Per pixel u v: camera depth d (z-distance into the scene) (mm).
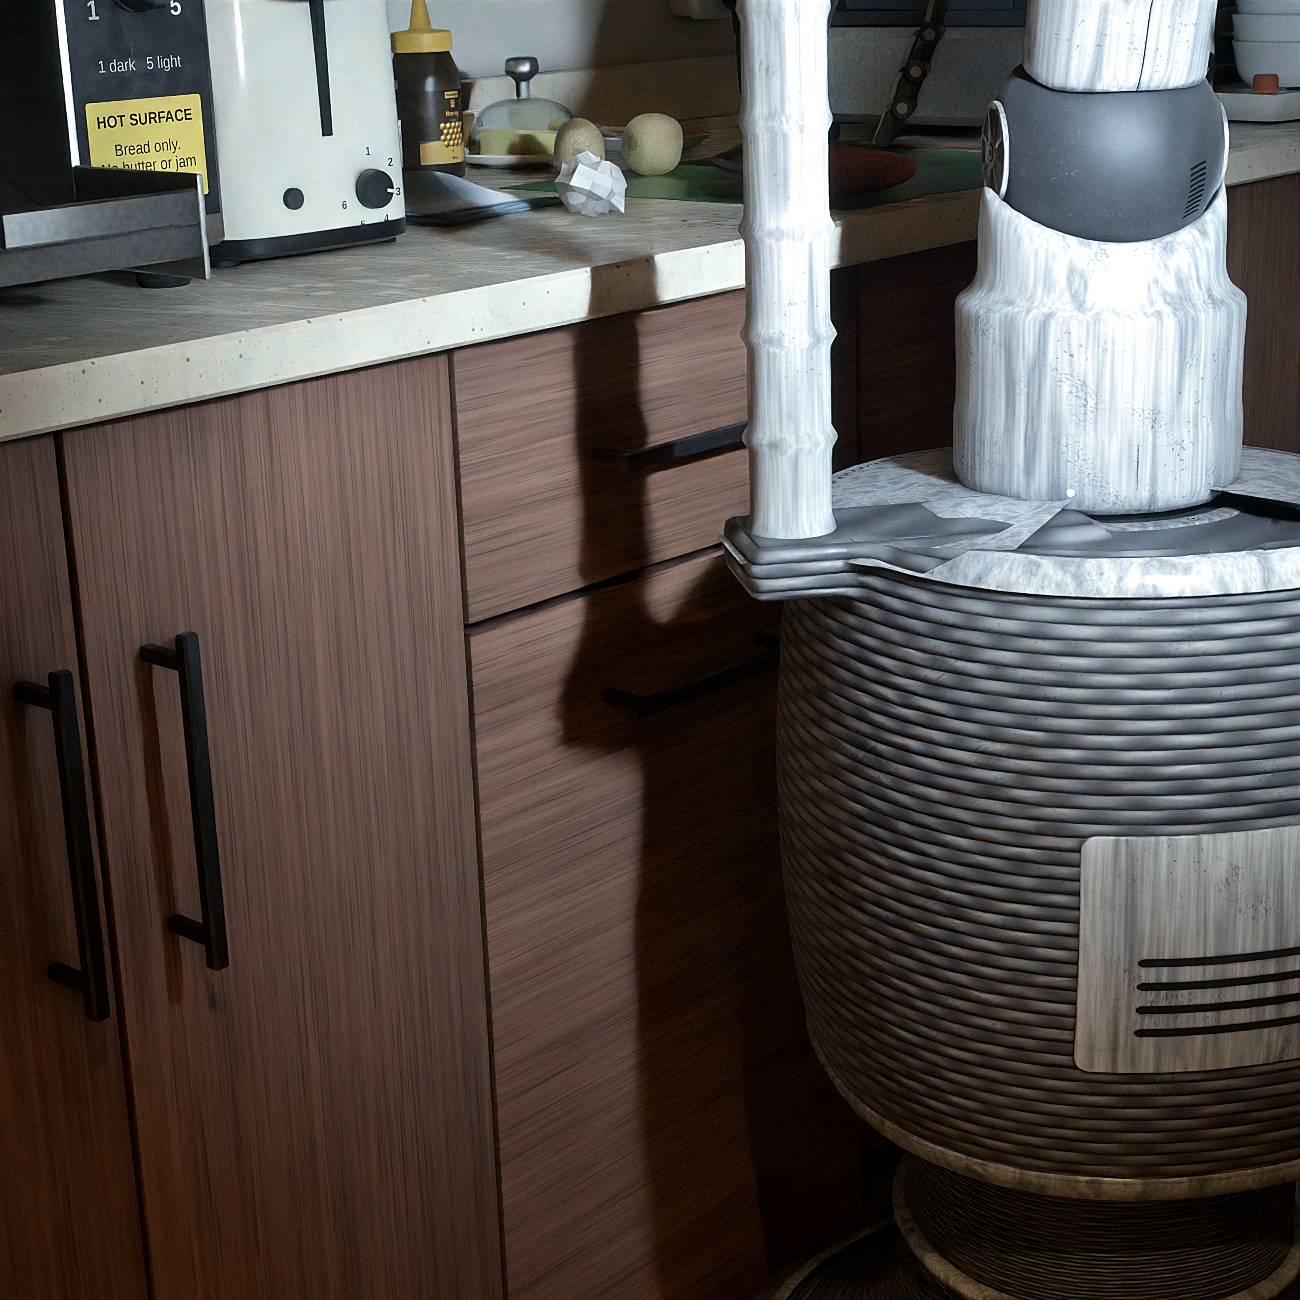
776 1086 1660
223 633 1208
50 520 1116
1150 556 1123
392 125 1439
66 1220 1196
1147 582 1115
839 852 1237
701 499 1484
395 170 1446
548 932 1444
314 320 1189
